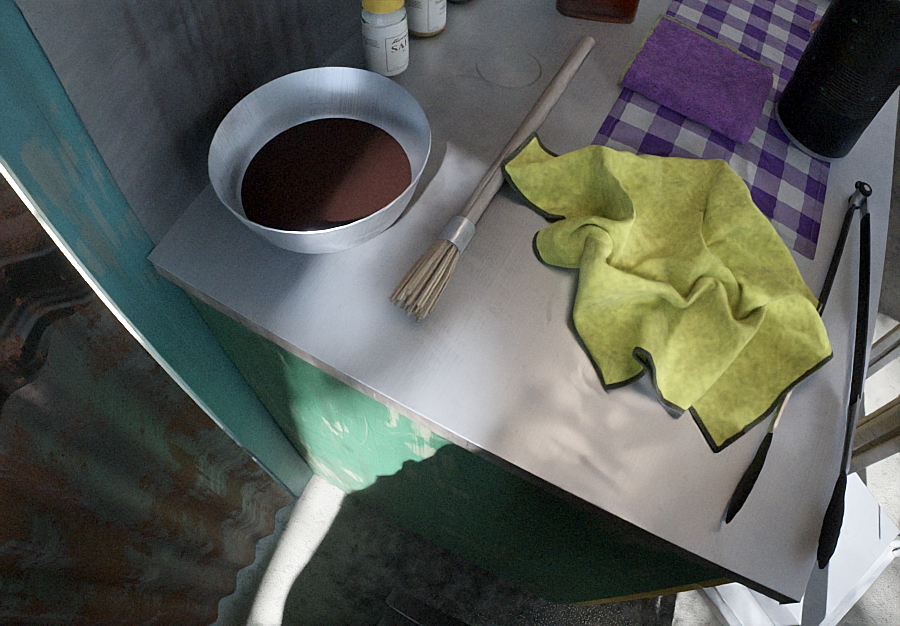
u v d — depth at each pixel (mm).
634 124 592
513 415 468
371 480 962
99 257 472
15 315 416
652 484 443
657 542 444
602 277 468
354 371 482
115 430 598
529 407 470
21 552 518
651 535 436
